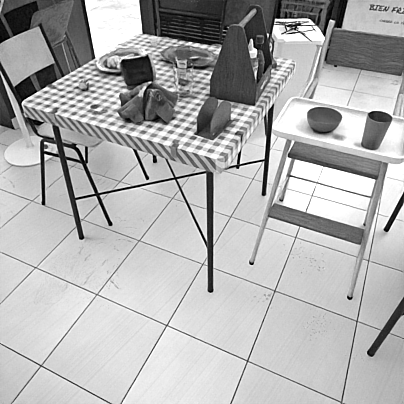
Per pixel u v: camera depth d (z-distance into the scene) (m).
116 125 1.269
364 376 1.392
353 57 1.417
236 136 1.215
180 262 1.784
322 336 1.508
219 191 2.153
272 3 2.085
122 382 1.383
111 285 1.693
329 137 1.169
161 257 1.807
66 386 1.374
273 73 1.555
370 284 1.686
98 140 1.729
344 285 1.683
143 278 1.719
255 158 2.381
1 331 1.534
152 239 1.892
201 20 3.572
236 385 1.373
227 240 1.882
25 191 2.167
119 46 1.783
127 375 1.402
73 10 2.813
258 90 1.351
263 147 2.468
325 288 1.672
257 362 1.434
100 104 1.376
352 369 1.411
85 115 1.319
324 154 1.413
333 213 2.016
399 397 1.338
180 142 1.192
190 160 1.174
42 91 1.454
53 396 1.350
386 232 1.913
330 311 1.592
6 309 1.608
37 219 2.001
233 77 1.319
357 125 1.219
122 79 1.525
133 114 1.255
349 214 2.010
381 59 1.381
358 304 1.612
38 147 2.425
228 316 1.575
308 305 1.611
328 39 1.415
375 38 1.348
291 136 1.163
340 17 3.515
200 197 2.117
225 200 2.097
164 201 2.096
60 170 2.307
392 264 1.766
